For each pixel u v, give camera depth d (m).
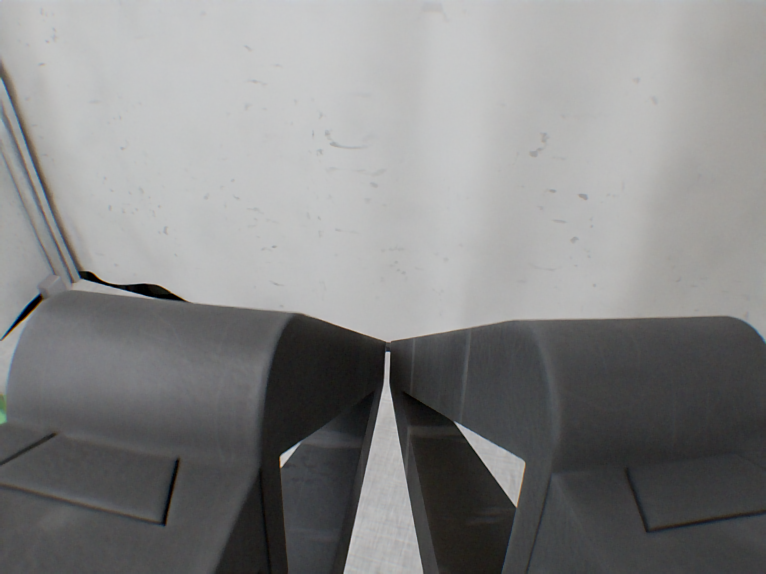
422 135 0.458
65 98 0.546
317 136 0.483
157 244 0.680
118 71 0.497
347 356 0.051
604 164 0.413
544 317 0.551
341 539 0.054
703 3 0.287
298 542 0.052
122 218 0.683
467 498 0.060
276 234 0.606
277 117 0.498
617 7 0.324
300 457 0.067
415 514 0.066
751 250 0.420
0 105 0.548
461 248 0.511
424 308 0.604
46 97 0.549
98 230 0.694
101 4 0.444
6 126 0.567
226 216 0.595
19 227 0.678
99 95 0.542
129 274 0.756
